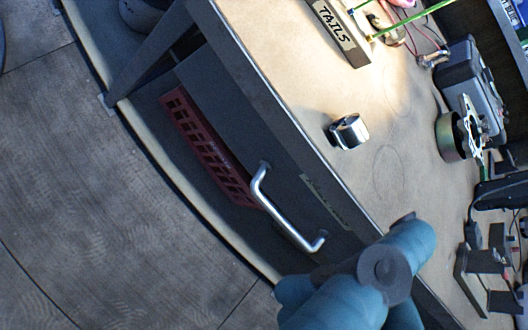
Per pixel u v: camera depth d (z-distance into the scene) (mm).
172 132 770
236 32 229
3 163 525
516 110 617
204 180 747
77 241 542
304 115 230
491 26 615
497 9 472
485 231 350
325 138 232
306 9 306
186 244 734
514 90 611
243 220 742
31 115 652
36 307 357
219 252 778
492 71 642
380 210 226
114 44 787
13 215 468
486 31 627
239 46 229
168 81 847
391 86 348
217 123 342
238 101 293
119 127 827
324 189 235
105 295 487
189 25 319
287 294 68
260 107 242
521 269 404
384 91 331
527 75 460
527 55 459
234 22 233
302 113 230
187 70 335
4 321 288
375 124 287
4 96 618
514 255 405
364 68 325
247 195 673
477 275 249
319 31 302
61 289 428
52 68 767
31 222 490
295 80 244
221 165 692
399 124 318
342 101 271
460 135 350
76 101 773
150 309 529
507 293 225
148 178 795
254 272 795
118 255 589
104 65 736
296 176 286
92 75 852
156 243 681
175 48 384
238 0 248
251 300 714
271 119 239
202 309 610
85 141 729
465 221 318
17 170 543
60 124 703
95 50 738
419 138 335
